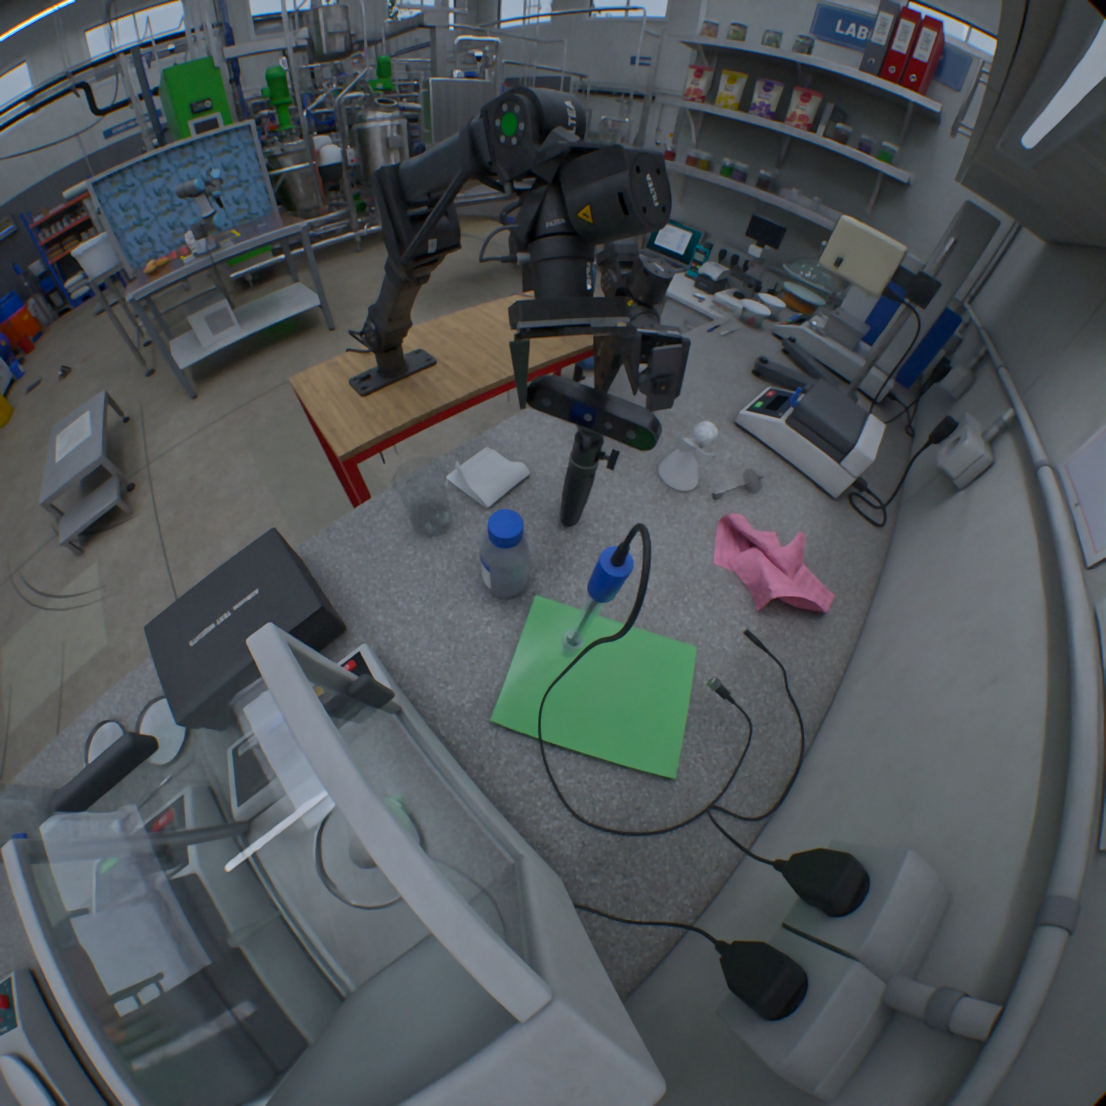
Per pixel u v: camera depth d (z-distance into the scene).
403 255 0.370
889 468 0.714
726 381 0.809
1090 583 0.138
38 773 0.280
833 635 0.483
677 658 0.448
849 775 0.301
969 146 0.234
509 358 0.771
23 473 1.691
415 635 0.455
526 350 0.303
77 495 1.607
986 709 0.193
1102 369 0.164
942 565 0.384
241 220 1.951
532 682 0.425
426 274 0.462
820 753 0.374
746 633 0.433
